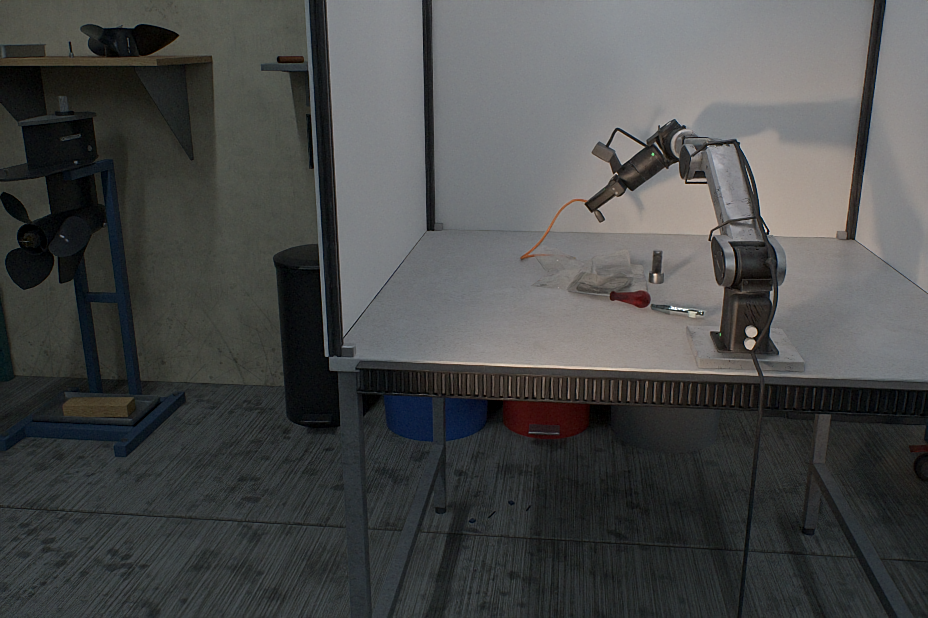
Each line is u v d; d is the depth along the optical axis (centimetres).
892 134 188.0
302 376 293.7
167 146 310.6
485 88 212.2
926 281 167.6
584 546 228.2
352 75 144.3
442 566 219.9
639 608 203.4
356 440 140.0
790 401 125.3
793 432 293.1
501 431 294.8
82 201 284.9
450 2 207.3
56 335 338.1
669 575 215.8
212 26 296.3
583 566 219.6
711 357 129.4
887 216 189.5
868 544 190.1
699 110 207.9
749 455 277.2
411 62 195.2
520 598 207.2
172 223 319.0
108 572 218.0
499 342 141.2
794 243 207.3
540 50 208.1
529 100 211.8
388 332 146.2
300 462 273.9
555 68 208.9
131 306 305.1
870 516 241.8
